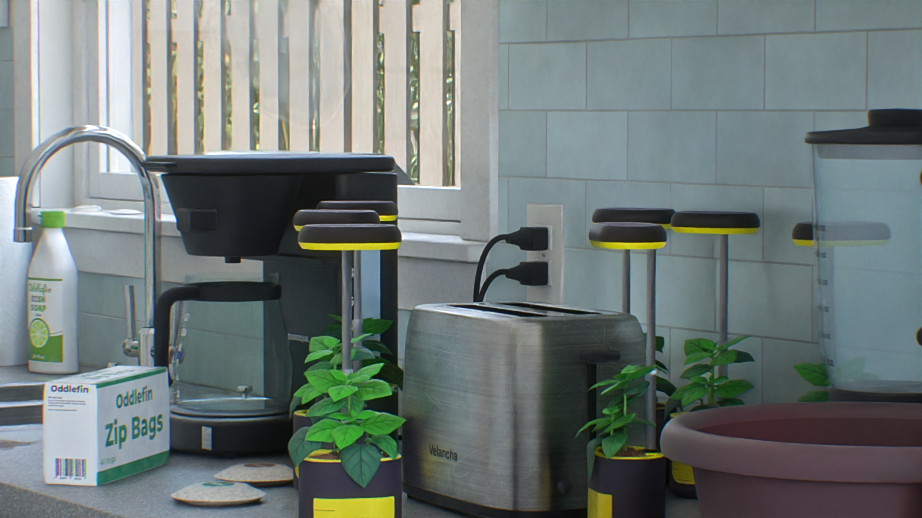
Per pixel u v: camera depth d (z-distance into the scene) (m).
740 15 2.735
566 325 2.480
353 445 2.325
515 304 2.689
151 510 2.580
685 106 2.814
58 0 4.172
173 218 3.781
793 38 2.667
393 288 3.050
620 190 2.913
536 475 2.465
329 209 2.919
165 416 2.913
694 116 2.802
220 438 2.956
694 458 1.861
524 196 3.066
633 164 2.892
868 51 2.576
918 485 1.806
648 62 2.865
